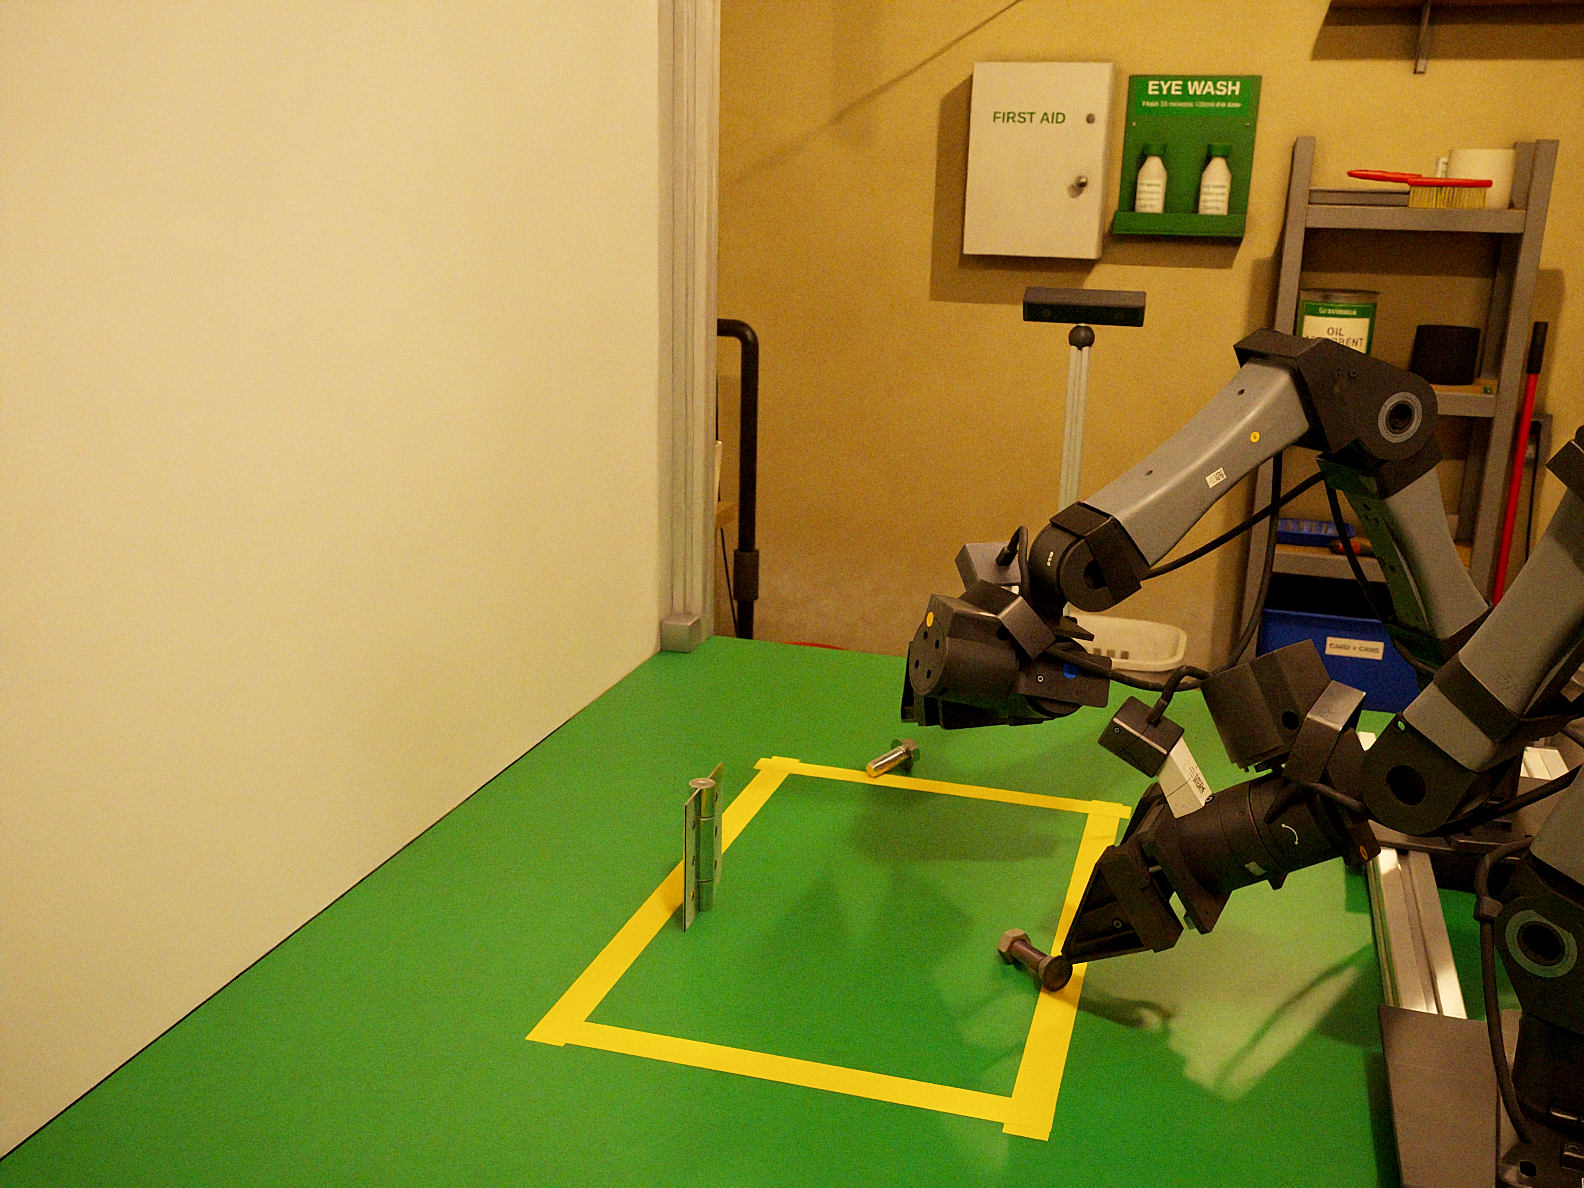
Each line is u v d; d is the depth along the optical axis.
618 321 1.596
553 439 1.474
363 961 1.099
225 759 1.037
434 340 1.243
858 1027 1.031
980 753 1.517
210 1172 0.872
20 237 0.823
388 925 1.150
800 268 4.016
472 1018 1.030
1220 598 3.917
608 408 1.594
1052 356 3.885
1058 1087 0.970
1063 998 1.074
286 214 1.040
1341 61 3.529
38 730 0.871
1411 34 3.476
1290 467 3.786
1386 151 3.549
